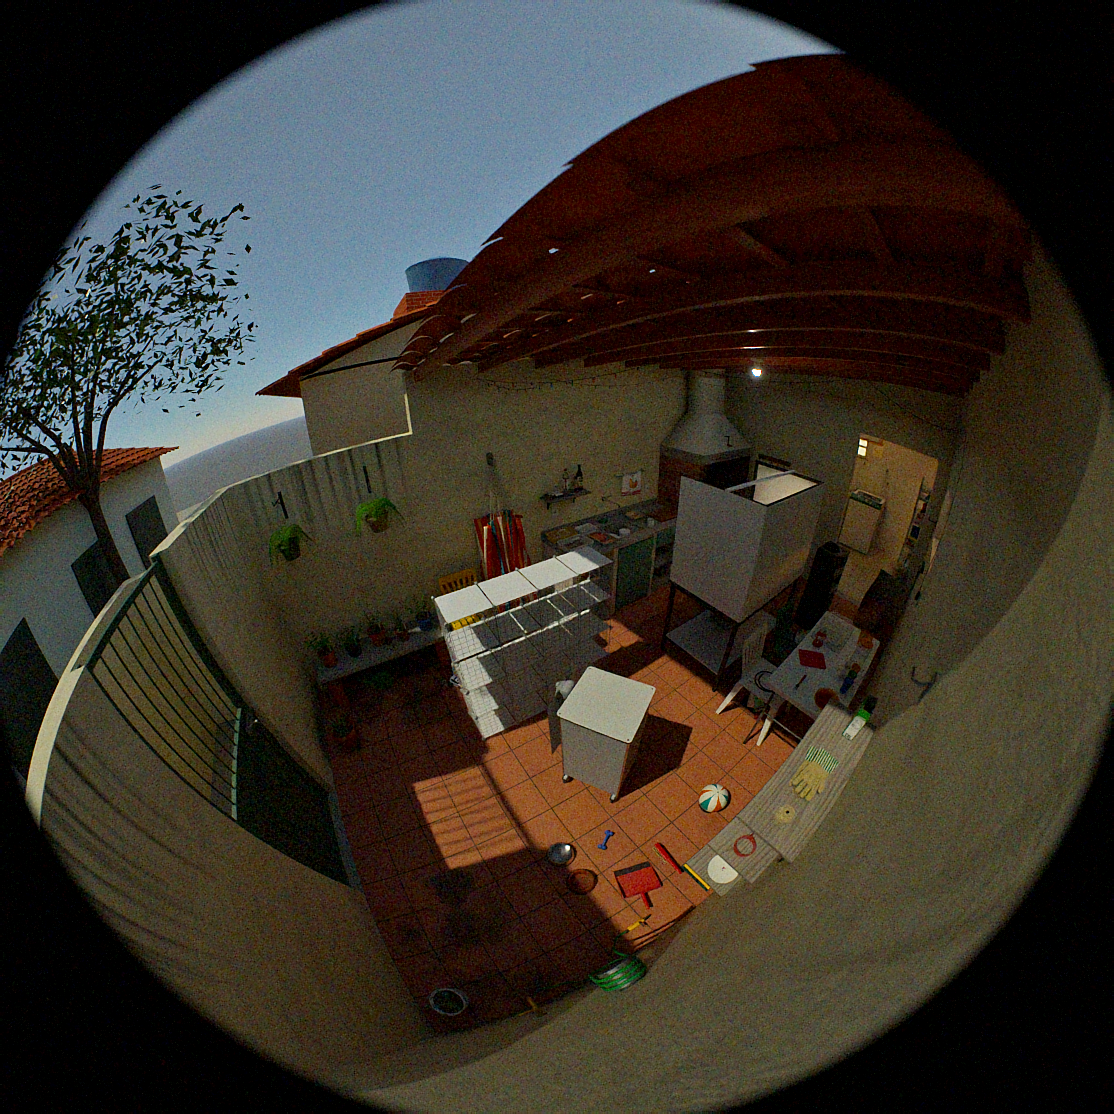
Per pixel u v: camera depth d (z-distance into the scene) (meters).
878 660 2.814
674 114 0.209
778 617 2.641
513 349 2.130
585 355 2.356
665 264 0.815
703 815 1.924
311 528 2.477
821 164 0.173
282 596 2.508
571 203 0.537
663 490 4.393
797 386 3.584
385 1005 0.548
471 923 1.330
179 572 1.093
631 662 3.348
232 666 1.407
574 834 1.918
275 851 0.903
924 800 0.272
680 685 3.035
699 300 0.968
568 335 1.627
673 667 3.239
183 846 0.399
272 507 2.224
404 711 2.876
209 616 1.314
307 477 2.312
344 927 0.913
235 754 1.142
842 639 2.155
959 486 1.325
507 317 1.088
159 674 1.687
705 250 0.721
